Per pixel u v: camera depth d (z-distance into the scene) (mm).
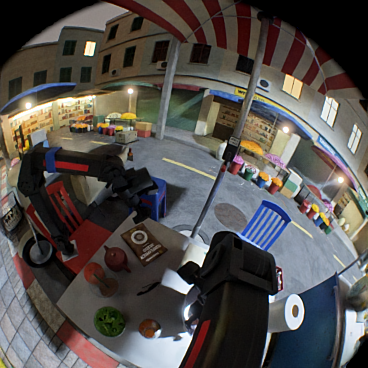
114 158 305
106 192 1460
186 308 411
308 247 1762
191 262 295
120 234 584
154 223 662
